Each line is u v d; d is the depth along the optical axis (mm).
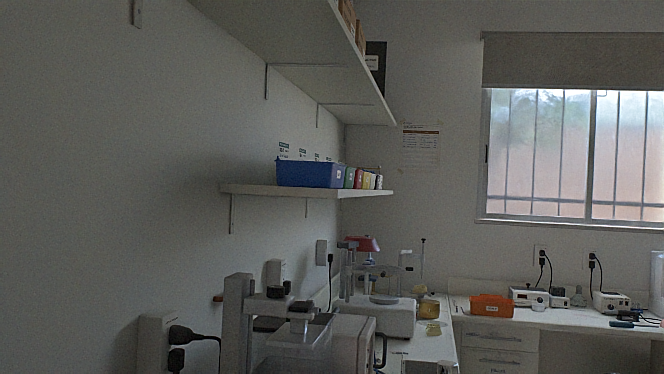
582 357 3072
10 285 695
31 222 726
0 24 659
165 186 1087
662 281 2804
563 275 3115
